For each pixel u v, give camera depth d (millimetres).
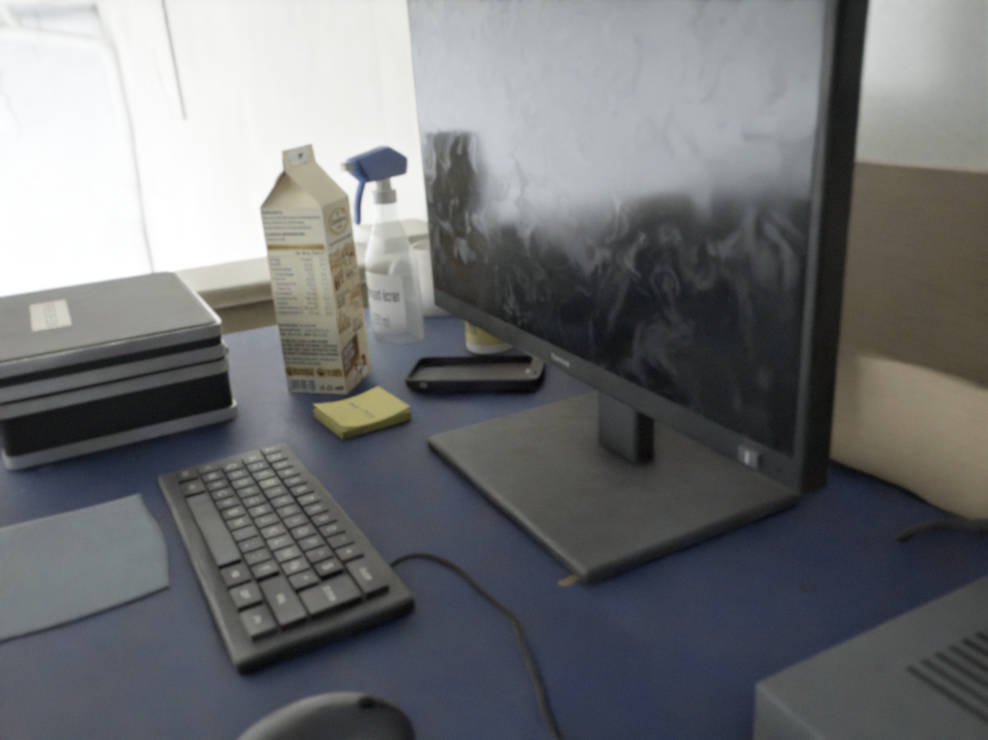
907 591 557
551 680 497
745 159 457
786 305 454
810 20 402
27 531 701
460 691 493
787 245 444
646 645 521
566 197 620
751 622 536
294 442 834
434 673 509
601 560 588
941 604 462
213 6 3637
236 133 3798
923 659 422
